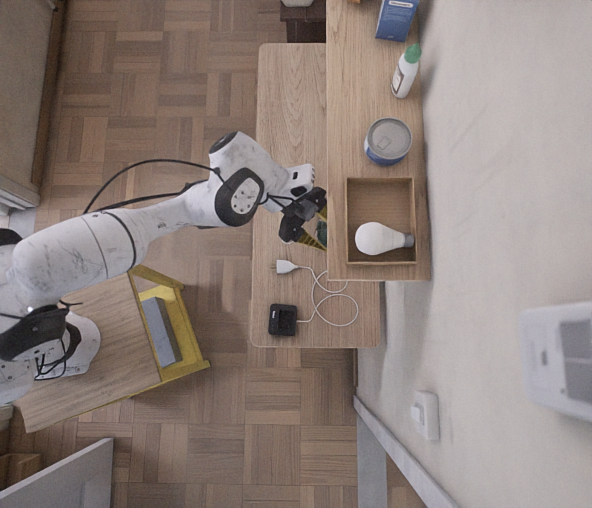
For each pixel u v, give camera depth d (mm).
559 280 406
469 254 625
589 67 366
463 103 653
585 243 369
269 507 1820
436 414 757
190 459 1860
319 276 1243
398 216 832
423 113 870
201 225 911
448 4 724
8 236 690
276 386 1912
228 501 1827
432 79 811
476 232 601
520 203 480
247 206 813
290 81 1365
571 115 390
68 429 1891
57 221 2071
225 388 1914
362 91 886
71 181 2108
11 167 1904
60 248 632
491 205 554
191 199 867
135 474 1852
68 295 1293
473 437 606
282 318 1211
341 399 1897
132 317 1277
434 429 752
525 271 468
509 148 506
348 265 818
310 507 1817
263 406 1897
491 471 548
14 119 1922
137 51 2237
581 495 372
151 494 1836
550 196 422
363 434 1868
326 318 1223
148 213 816
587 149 368
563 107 402
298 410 1893
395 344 1114
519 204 482
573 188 386
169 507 1826
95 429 1889
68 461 1521
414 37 907
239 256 2025
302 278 1246
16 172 1938
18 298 651
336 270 817
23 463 1743
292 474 1843
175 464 1857
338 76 893
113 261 675
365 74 893
